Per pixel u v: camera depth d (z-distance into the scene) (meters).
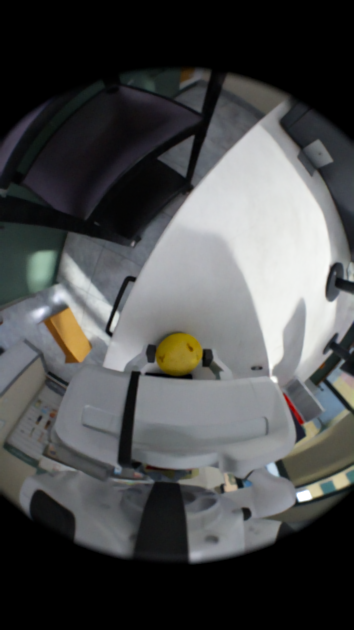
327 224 0.072
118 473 0.925
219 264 0.113
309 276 0.115
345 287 0.088
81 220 0.234
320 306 0.140
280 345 0.174
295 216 0.080
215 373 0.119
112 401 0.068
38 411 1.070
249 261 0.111
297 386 0.229
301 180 0.050
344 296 0.130
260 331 0.155
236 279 0.121
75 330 1.093
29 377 1.082
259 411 0.062
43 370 1.512
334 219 0.063
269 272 0.116
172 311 0.135
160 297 0.128
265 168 0.056
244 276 0.119
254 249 0.105
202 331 0.149
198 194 0.081
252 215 0.088
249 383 0.084
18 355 1.003
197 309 0.135
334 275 0.103
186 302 0.131
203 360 0.131
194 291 0.126
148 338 0.151
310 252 0.099
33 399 1.167
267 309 0.138
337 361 0.809
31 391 1.123
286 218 0.083
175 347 0.114
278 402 0.063
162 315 0.137
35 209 0.092
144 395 0.076
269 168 0.054
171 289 0.124
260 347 0.170
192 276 0.119
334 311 0.148
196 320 0.142
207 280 0.121
